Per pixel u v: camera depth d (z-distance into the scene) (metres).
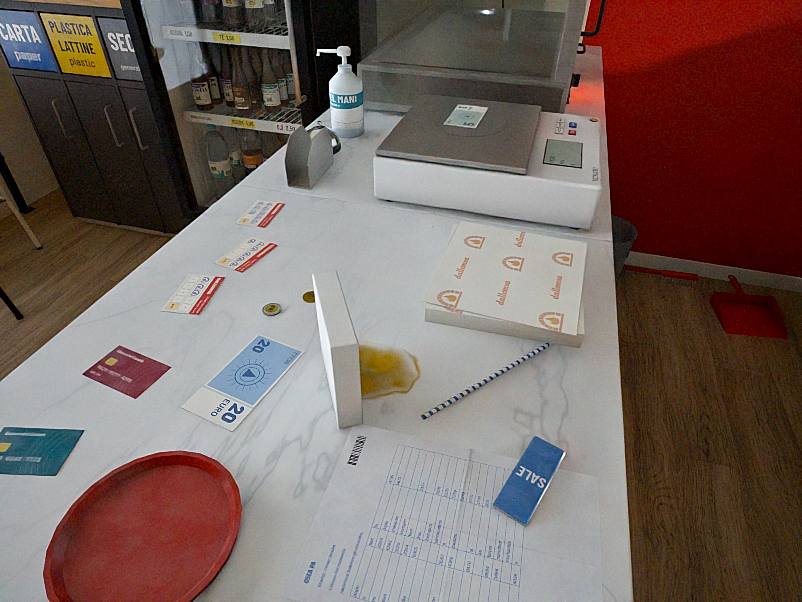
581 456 0.520
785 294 2.238
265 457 0.515
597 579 0.427
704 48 1.821
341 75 1.099
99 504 0.467
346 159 1.078
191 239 0.828
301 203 0.927
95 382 0.589
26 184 2.751
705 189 2.108
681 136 2.013
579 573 0.431
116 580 0.417
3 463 0.505
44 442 0.524
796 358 1.931
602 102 1.388
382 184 0.902
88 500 0.465
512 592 0.419
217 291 0.724
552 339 0.644
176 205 2.340
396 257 0.795
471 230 0.812
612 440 0.536
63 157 2.355
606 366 0.619
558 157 0.881
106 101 2.101
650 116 2.001
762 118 1.900
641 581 1.301
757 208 2.096
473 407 0.568
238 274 0.756
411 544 0.448
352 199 0.941
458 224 0.829
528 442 0.533
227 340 0.646
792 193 2.026
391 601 0.412
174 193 2.300
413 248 0.816
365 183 0.992
